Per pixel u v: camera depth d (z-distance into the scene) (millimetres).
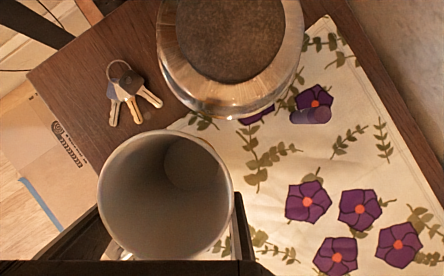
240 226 88
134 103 182
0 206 1027
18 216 1032
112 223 101
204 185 184
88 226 90
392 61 192
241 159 189
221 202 122
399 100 185
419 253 197
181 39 139
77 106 187
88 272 55
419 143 189
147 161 145
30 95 977
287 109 185
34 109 983
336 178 191
